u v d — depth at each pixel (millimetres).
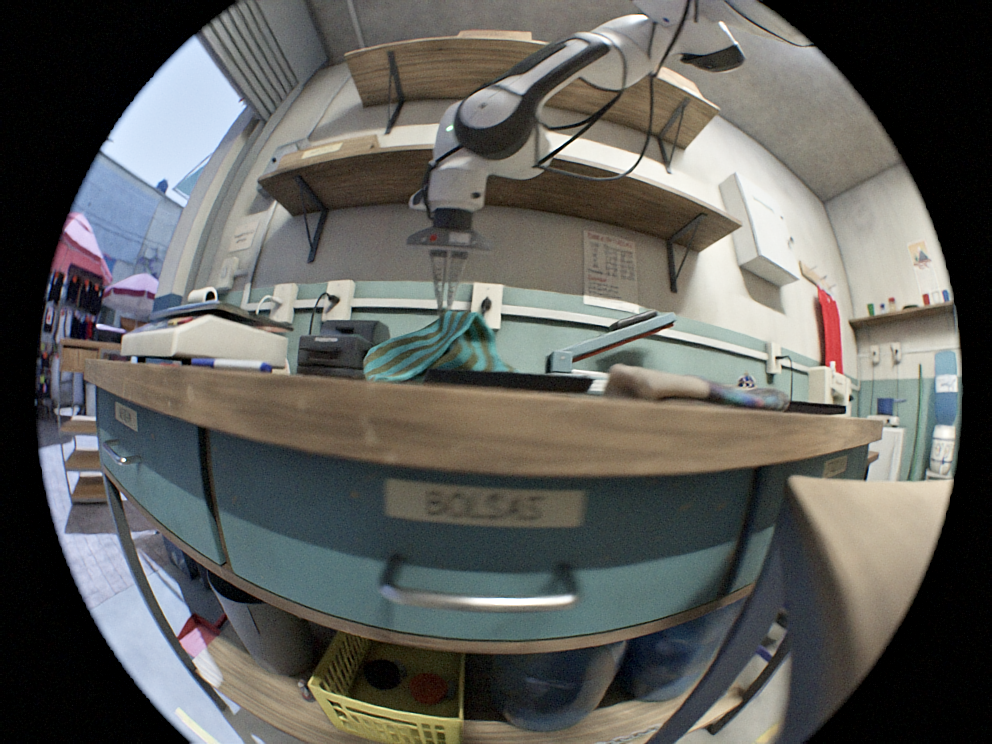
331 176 537
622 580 156
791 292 807
